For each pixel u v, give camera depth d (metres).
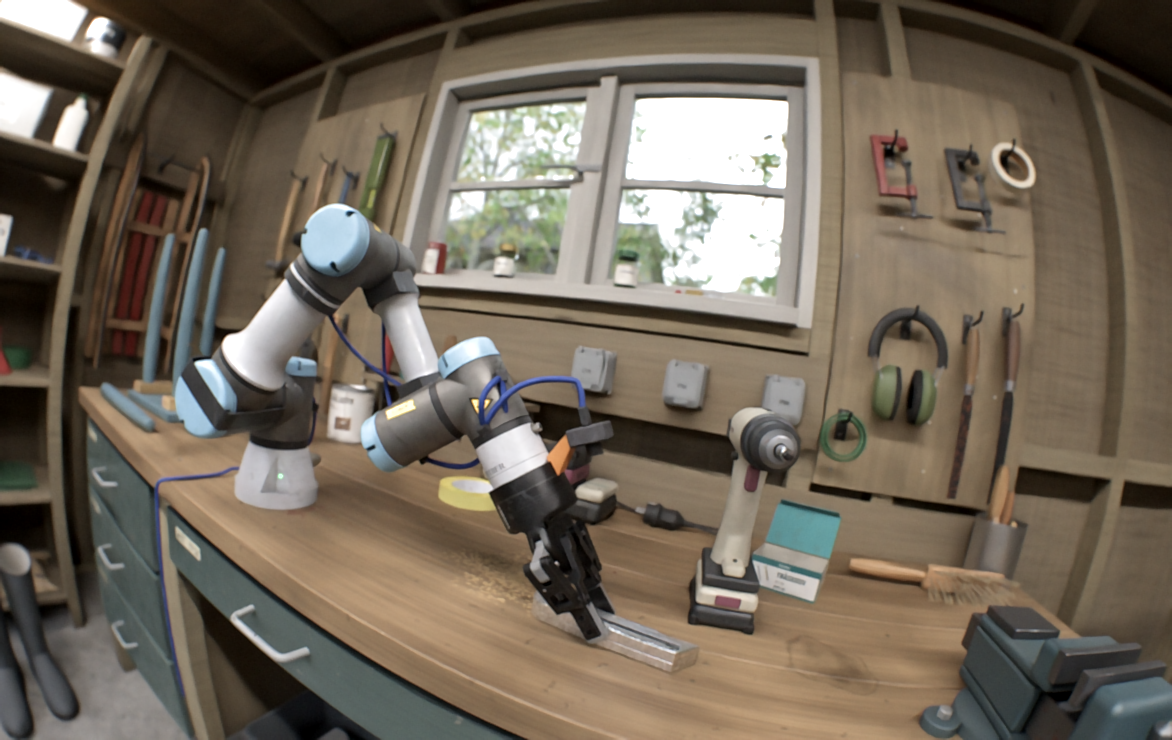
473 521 0.678
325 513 0.576
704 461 0.919
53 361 0.821
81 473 1.139
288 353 0.466
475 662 0.334
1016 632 0.240
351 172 1.192
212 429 0.418
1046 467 0.594
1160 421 0.494
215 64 1.380
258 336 0.438
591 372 0.856
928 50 0.747
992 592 0.468
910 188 0.672
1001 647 0.247
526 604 0.452
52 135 0.840
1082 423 0.606
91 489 0.763
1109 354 0.575
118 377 1.333
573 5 1.021
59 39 0.543
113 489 0.668
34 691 0.482
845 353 0.756
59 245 0.947
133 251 1.249
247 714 0.718
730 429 0.515
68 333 1.099
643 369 0.883
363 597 0.394
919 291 0.706
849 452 0.743
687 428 0.936
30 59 0.542
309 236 0.420
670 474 0.854
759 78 0.890
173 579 0.570
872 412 0.732
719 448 0.910
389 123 1.198
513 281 0.987
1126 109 0.498
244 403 0.446
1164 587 0.420
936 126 0.688
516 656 0.354
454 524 0.649
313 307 0.445
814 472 0.765
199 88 1.384
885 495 0.722
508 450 0.410
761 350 0.804
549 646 0.378
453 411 0.422
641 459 0.967
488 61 1.098
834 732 0.265
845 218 0.762
